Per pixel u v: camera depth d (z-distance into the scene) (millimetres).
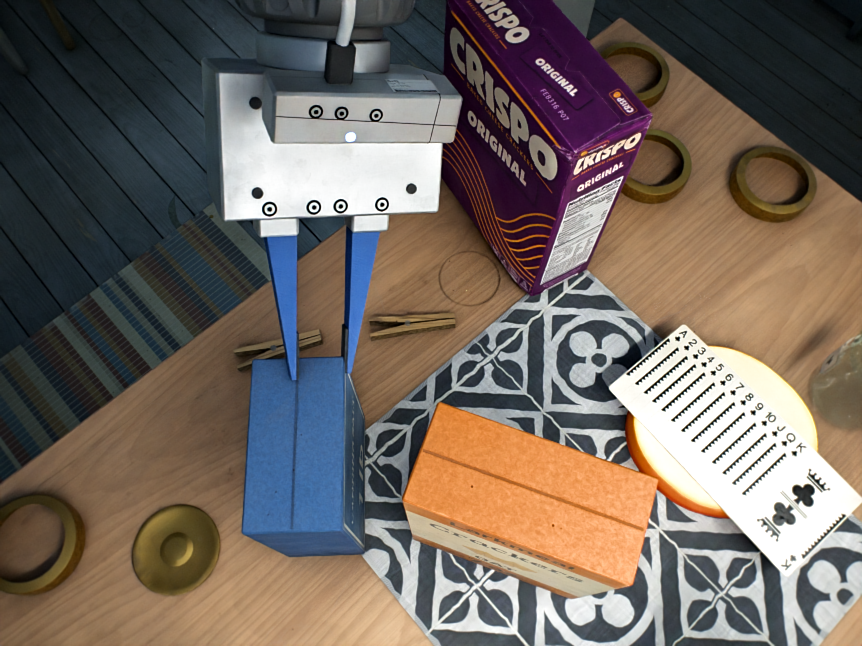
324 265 680
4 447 1538
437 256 683
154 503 599
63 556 568
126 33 1967
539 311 659
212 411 628
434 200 432
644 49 751
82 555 584
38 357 1613
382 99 339
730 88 1880
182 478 607
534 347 646
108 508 598
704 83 756
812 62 1909
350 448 502
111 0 2012
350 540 492
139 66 1924
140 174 1797
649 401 593
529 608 565
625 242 687
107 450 616
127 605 570
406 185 422
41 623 566
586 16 1110
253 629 563
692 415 588
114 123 1856
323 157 398
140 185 1785
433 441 422
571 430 617
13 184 1790
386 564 578
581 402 626
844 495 565
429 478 414
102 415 628
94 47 1950
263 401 473
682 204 702
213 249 1711
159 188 1781
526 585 571
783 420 585
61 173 1800
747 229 691
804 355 643
